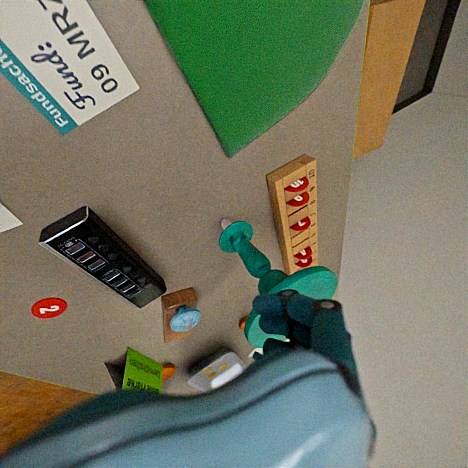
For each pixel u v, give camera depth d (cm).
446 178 116.3
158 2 16.6
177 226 29.6
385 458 61.2
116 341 36.9
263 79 23.0
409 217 107.1
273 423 5.3
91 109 19.1
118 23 17.0
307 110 28.6
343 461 5.6
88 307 30.5
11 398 163.7
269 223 37.5
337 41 24.5
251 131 25.9
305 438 5.2
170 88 20.8
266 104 24.8
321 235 47.0
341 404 5.9
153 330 39.6
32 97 17.0
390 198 117.2
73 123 19.1
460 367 69.0
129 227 26.7
